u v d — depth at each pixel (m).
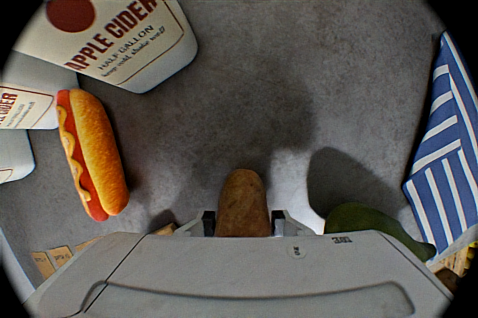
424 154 0.132
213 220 0.132
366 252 0.070
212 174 0.166
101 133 0.143
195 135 0.161
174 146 0.165
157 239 0.088
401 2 0.110
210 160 0.164
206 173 0.167
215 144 0.160
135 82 0.129
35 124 0.143
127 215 0.190
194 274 0.066
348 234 0.086
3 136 0.153
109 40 0.077
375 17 0.118
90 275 0.060
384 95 0.132
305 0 0.124
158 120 0.162
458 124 0.122
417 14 0.109
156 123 0.163
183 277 0.064
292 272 0.065
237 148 0.158
